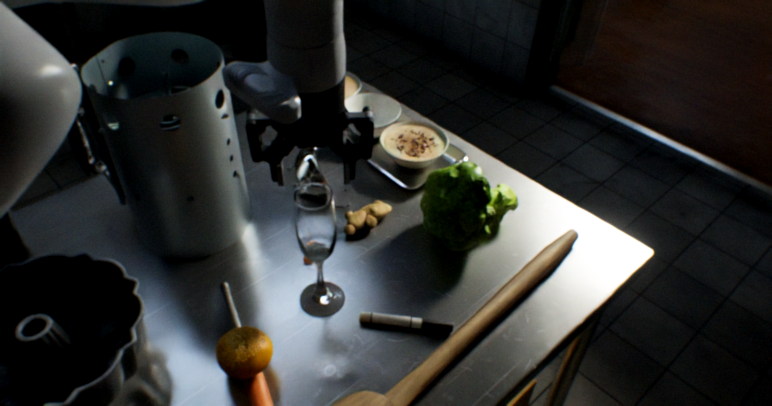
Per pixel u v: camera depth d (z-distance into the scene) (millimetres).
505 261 971
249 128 632
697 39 3322
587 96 2874
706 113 2780
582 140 2611
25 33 244
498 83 2951
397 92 2878
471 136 2622
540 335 866
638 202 2317
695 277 2039
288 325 873
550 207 1068
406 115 1240
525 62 2834
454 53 3152
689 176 2438
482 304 906
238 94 561
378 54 3149
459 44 3096
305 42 530
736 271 2062
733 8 3626
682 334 1866
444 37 3153
